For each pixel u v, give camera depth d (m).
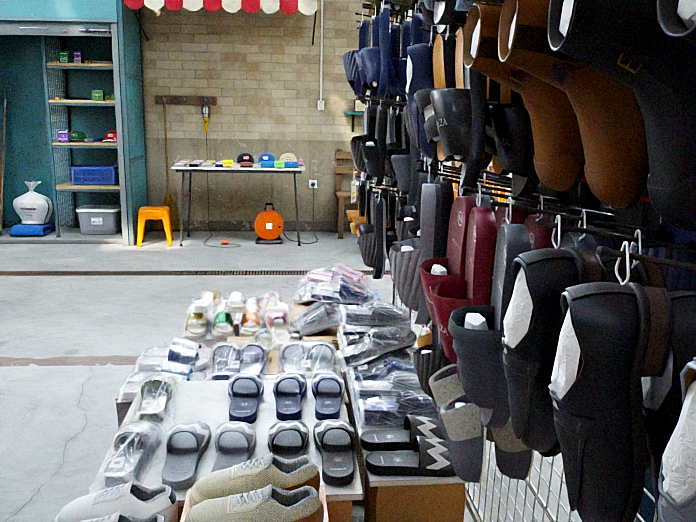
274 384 1.868
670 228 0.803
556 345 0.681
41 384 2.824
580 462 0.568
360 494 1.411
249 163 5.862
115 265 4.981
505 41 0.734
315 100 6.264
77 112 6.033
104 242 5.751
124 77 5.338
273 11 5.231
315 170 6.430
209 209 6.416
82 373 2.956
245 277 4.722
